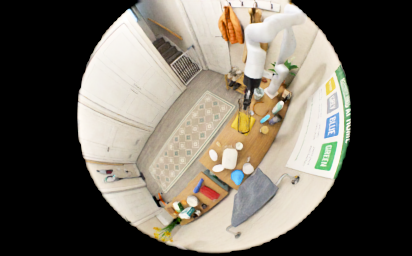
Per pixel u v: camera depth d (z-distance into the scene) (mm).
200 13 742
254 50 215
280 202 136
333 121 100
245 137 665
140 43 722
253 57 232
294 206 80
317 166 101
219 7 523
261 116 691
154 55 1036
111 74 603
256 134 651
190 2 555
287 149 333
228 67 1678
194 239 165
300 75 566
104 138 783
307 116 277
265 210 155
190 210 493
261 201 156
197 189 602
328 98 142
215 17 749
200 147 1524
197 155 1482
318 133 160
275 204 146
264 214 140
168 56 1912
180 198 612
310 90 316
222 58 1540
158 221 672
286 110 647
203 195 598
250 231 101
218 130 1564
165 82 1565
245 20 577
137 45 706
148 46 859
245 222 161
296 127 354
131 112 1219
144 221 464
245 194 260
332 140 85
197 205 560
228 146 670
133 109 1235
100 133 687
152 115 1701
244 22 609
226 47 1140
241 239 81
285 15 101
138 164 1681
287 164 252
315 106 228
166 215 863
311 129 211
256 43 224
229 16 568
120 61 634
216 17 738
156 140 1799
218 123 1610
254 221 138
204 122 1679
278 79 512
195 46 1509
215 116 1672
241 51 1064
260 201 158
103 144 766
